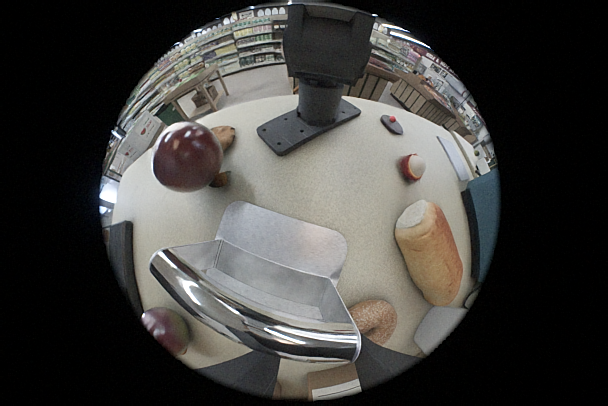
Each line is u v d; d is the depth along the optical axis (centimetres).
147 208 11.7
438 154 17.5
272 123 15.0
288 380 5.0
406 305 8.9
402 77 129.4
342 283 10.4
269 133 14.4
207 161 7.9
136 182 13.2
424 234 7.6
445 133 23.1
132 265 7.3
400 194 13.5
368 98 142.8
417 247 8.2
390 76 87.2
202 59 130.9
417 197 13.5
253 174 13.7
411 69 182.1
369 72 92.2
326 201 12.9
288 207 12.7
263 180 13.5
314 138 15.5
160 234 10.7
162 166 5.2
